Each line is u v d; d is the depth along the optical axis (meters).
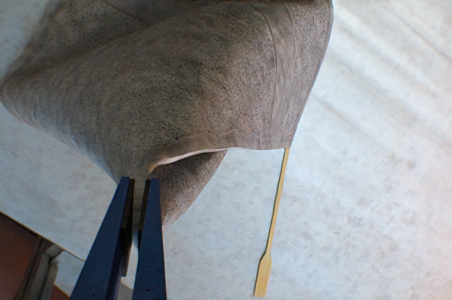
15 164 0.604
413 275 0.654
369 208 0.627
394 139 0.604
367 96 0.589
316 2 0.530
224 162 0.608
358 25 0.567
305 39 0.514
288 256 0.644
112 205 0.309
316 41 0.528
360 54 0.576
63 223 0.626
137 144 0.346
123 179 0.324
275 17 0.491
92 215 0.624
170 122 0.359
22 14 0.558
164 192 0.363
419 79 0.585
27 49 0.564
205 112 0.386
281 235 0.635
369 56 0.576
